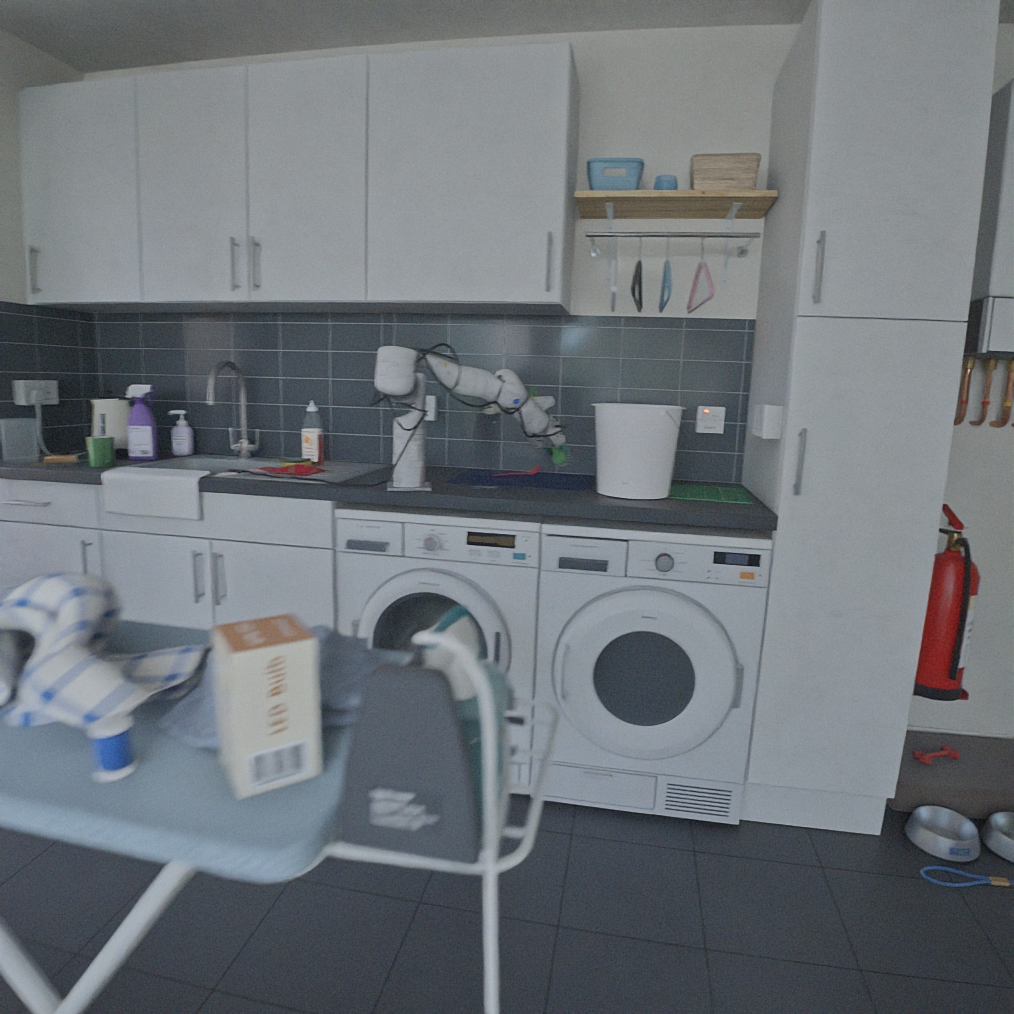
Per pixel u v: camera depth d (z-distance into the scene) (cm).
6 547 223.1
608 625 183.1
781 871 174.7
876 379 164.4
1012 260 178.4
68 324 255.6
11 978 77.5
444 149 199.3
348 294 212.5
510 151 196.0
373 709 44.5
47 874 162.3
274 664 50.9
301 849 46.3
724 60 210.6
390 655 79.8
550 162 194.5
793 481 172.3
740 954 147.5
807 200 160.4
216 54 237.3
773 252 198.5
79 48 231.1
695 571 179.9
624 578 184.5
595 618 183.6
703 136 215.8
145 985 133.3
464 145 198.1
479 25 215.1
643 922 156.6
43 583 65.8
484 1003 133.8
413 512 196.1
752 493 210.0
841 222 159.7
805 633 178.4
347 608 203.5
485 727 45.6
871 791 182.4
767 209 204.8
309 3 203.3
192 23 215.2
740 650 181.9
